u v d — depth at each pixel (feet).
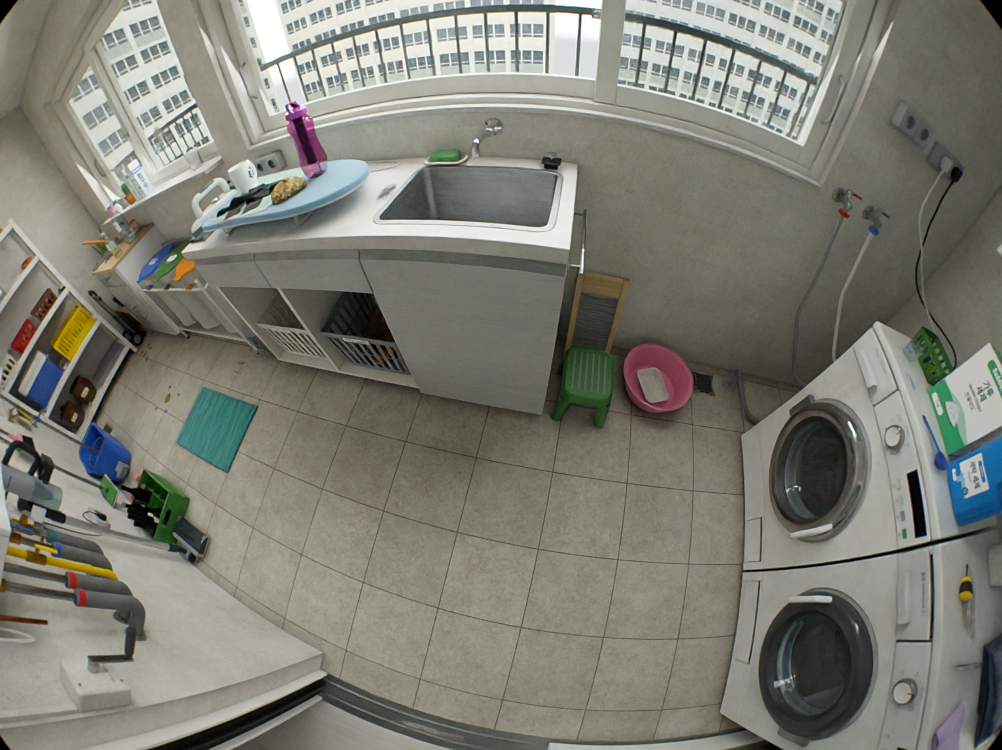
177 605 1.926
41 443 2.112
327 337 3.911
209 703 1.053
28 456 1.492
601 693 2.520
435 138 2.684
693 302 3.747
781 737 1.082
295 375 4.897
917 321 1.966
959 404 0.870
